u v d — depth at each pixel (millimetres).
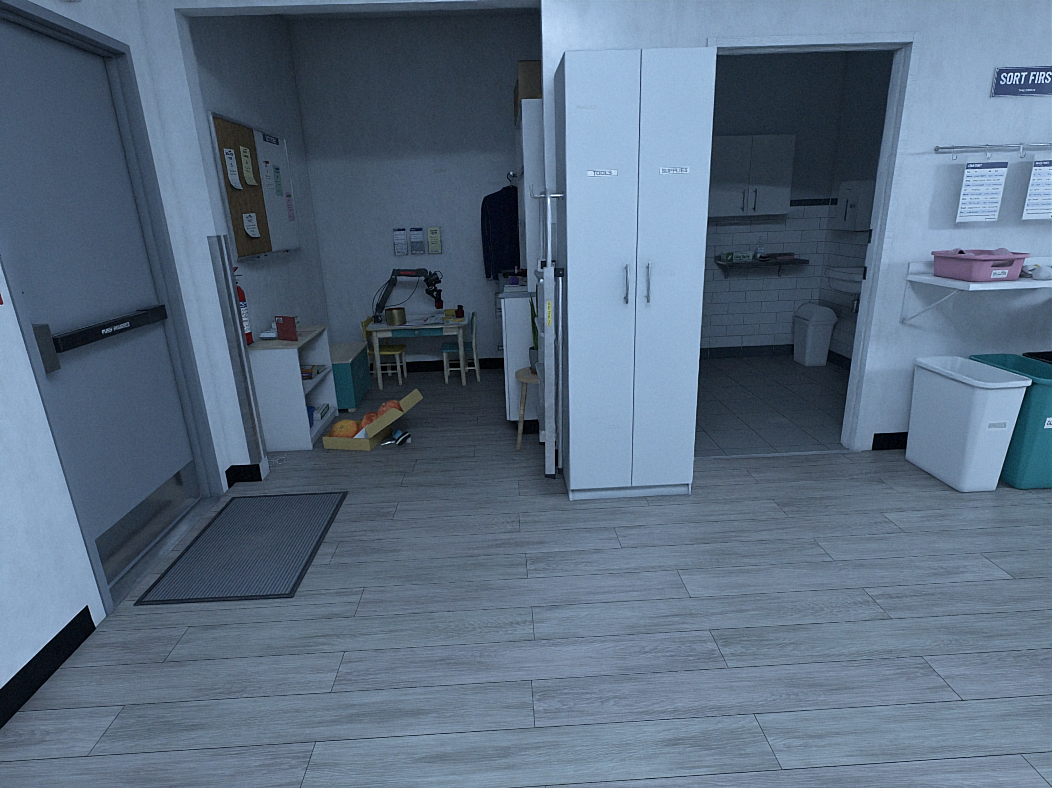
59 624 1997
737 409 4172
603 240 2568
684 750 1595
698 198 2532
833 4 2726
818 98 4888
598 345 2710
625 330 2694
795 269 5311
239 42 3658
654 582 2306
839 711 1698
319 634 2088
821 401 4272
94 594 2170
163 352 2829
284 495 3122
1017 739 1592
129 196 2623
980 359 3169
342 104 4749
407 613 2180
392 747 1636
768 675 1836
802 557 2431
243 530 2787
